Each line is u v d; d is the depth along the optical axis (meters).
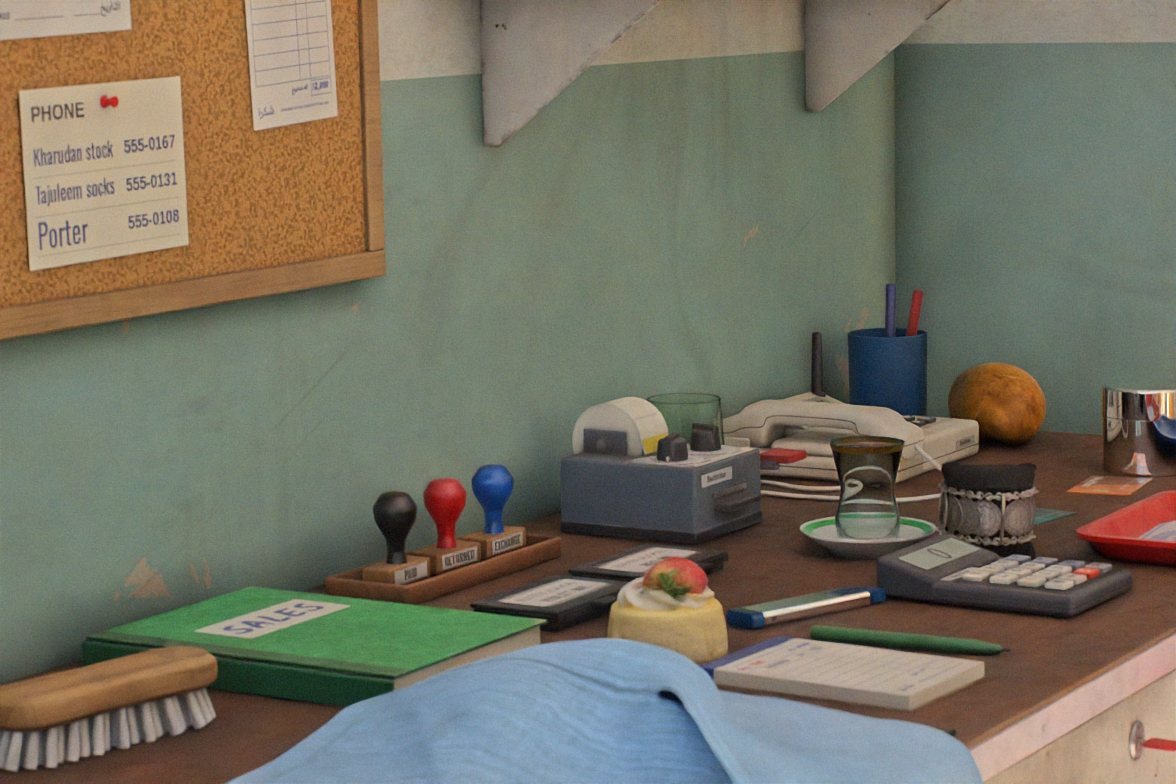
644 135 2.581
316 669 1.847
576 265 2.497
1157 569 2.196
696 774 1.614
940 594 2.082
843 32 2.800
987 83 2.948
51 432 1.947
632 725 1.628
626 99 2.552
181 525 2.067
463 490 2.207
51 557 1.954
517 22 2.328
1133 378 2.651
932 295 3.011
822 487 2.550
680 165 2.638
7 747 1.700
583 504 2.370
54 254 1.913
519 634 1.938
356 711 1.729
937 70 2.975
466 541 2.237
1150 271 2.885
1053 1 2.901
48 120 1.901
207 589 2.096
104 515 1.997
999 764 1.750
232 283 2.067
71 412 1.963
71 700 1.703
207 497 2.090
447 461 2.347
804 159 2.843
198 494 2.082
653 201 2.601
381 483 2.271
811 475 2.599
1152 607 2.067
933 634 1.998
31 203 1.891
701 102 2.664
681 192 2.643
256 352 2.129
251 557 2.138
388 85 2.250
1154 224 2.877
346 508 2.234
